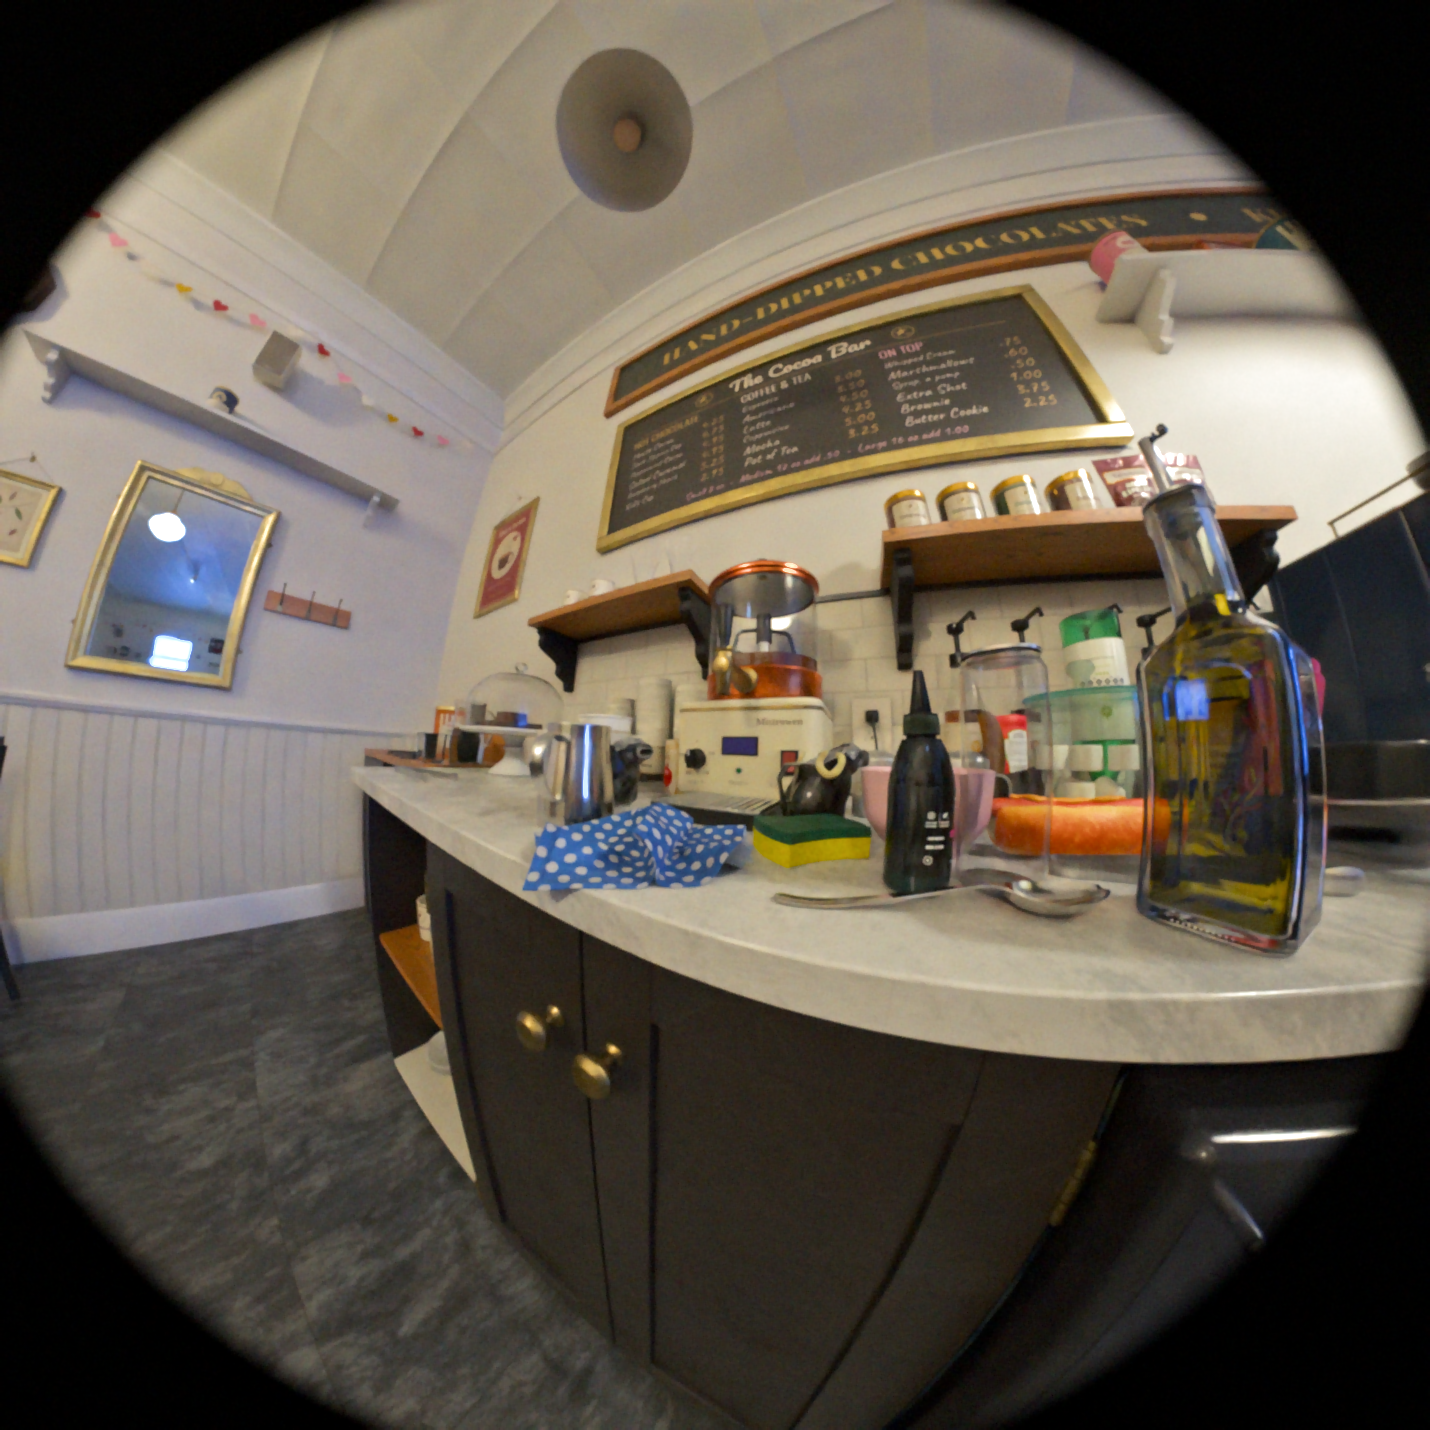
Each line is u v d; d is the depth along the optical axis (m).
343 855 1.275
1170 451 0.339
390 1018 0.542
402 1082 0.529
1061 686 0.474
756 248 0.960
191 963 0.551
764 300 0.924
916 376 0.633
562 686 1.156
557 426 1.562
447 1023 0.307
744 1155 0.131
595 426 1.352
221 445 0.704
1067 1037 0.063
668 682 0.833
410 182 0.530
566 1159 0.190
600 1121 0.177
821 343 0.778
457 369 1.544
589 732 0.321
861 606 0.692
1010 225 0.441
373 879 0.582
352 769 0.559
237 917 0.813
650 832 0.201
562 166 0.619
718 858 0.198
